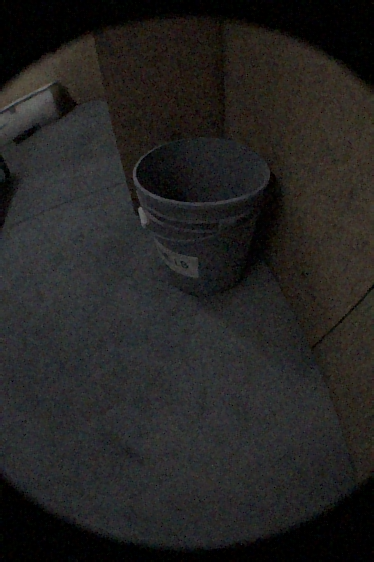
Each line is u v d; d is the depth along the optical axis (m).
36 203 1.121
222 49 0.470
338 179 0.352
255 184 0.586
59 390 0.605
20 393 0.592
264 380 0.598
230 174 0.653
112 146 1.382
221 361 0.638
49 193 1.155
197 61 0.498
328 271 0.475
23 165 1.496
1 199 1.242
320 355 0.576
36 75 1.774
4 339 0.697
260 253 0.822
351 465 0.409
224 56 0.486
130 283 0.791
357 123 0.243
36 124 2.097
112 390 0.608
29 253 0.913
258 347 0.650
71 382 0.620
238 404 0.570
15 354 0.667
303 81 0.298
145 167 0.565
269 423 0.532
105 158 1.290
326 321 0.524
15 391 0.594
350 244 0.380
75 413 0.569
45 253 0.901
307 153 0.407
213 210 0.444
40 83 1.919
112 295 0.771
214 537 0.346
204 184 0.715
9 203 1.185
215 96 0.621
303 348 0.634
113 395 0.600
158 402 0.587
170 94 0.586
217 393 0.591
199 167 0.666
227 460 0.488
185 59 0.486
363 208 0.317
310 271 0.549
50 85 1.723
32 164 1.459
